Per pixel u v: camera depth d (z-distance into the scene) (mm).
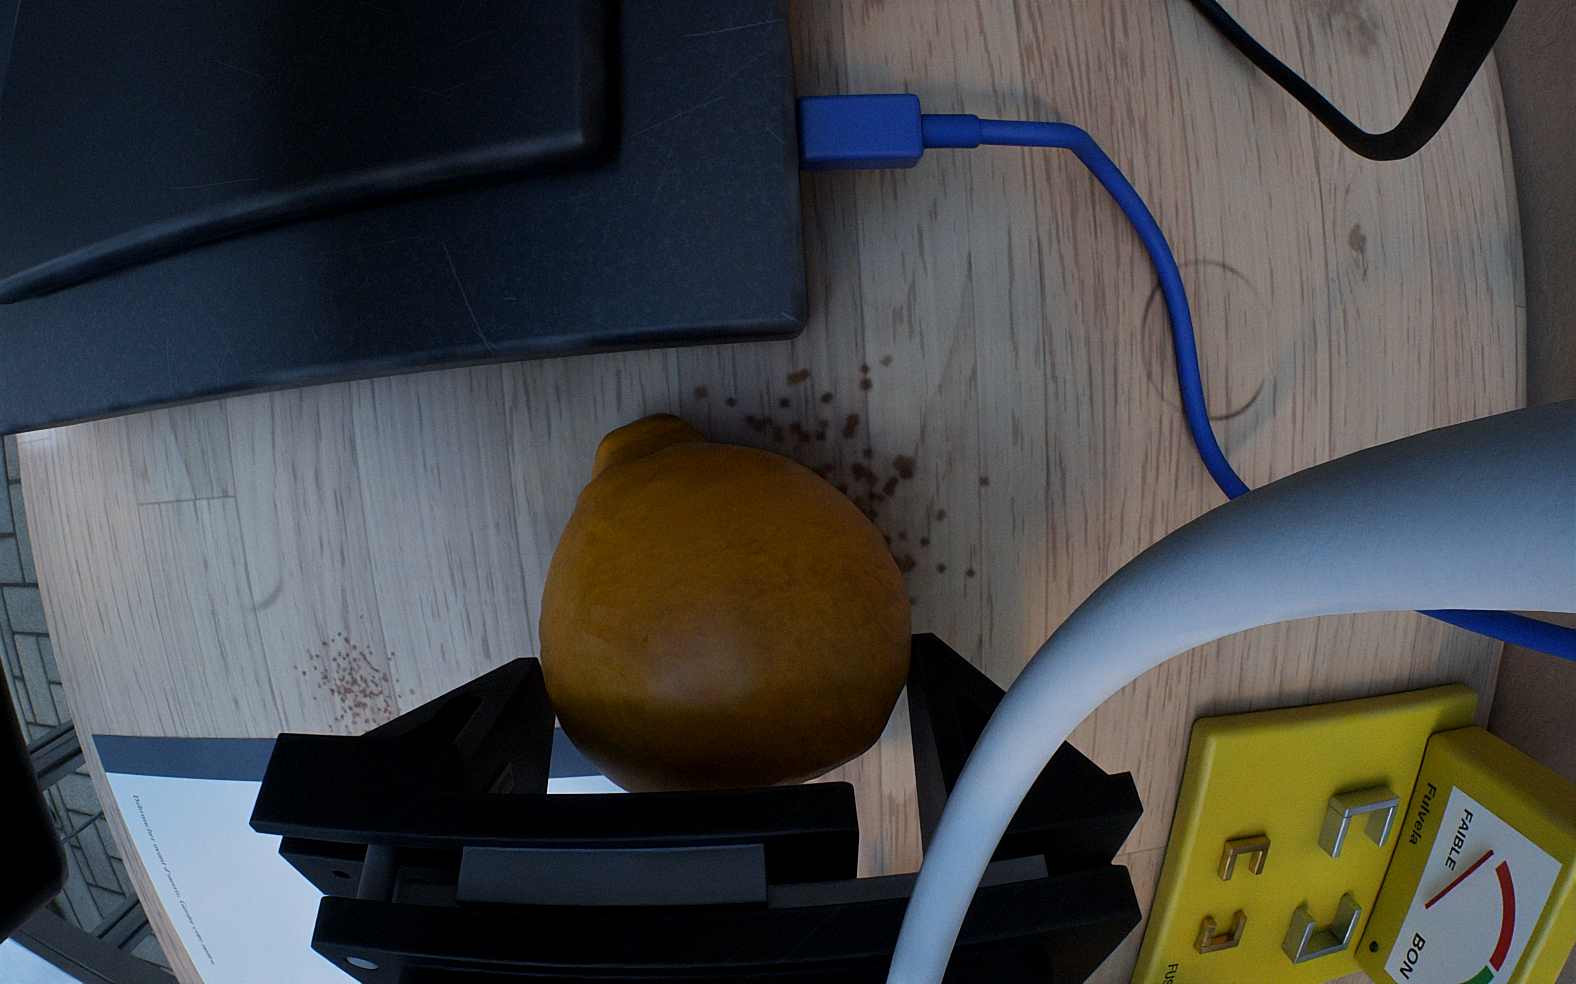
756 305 132
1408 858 186
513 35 112
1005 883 95
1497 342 182
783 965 82
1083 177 175
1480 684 200
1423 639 196
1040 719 52
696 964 81
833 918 85
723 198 129
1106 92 171
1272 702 197
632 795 99
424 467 183
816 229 176
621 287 131
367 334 131
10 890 53
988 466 185
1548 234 168
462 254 129
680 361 180
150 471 181
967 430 184
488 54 112
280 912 204
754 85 126
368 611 189
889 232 176
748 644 119
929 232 176
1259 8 167
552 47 112
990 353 181
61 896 1229
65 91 108
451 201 128
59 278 117
